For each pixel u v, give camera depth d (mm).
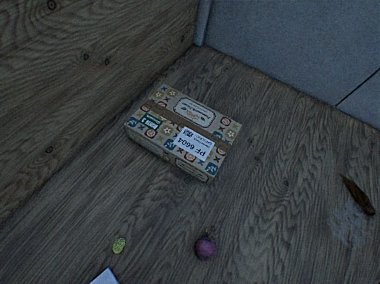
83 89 674
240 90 1137
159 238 699
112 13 613
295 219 794
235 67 1239
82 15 530
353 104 1073
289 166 919
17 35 419
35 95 530
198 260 679
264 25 1024
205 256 633
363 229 805
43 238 652
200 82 1129
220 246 710
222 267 676
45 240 650
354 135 1073
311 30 928
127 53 779
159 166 839
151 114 833
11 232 647
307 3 861
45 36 474
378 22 770
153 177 811
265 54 1137
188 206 769
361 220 825
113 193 758
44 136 628
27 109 530
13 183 612
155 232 707
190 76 1145
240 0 997
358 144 1043
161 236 703
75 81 626
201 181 818
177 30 1031
